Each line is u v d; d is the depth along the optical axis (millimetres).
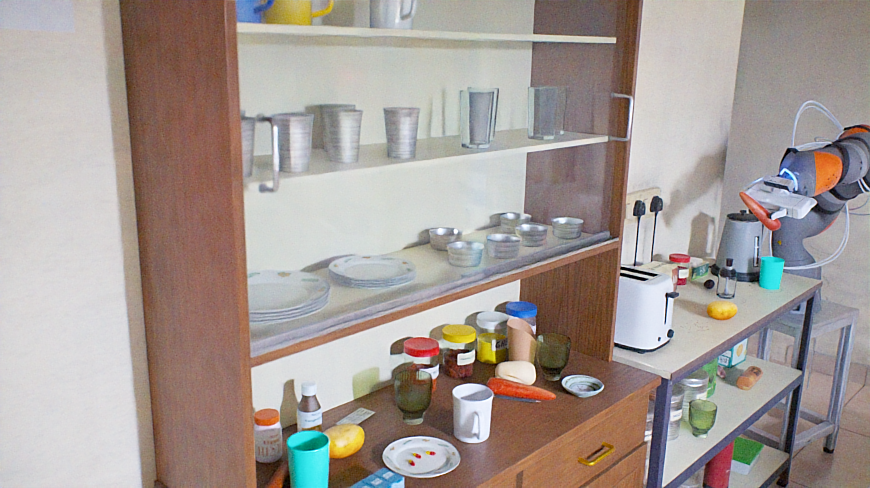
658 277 2084
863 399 3707
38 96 1159
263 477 1430
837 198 2771
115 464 1367
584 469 1739
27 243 1187
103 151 1246
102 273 1283
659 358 2030
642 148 2540
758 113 4005
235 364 1151
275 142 1076
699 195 2932
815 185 2349
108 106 1238
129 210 1297
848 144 2495
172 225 1211
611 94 1799
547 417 1684
